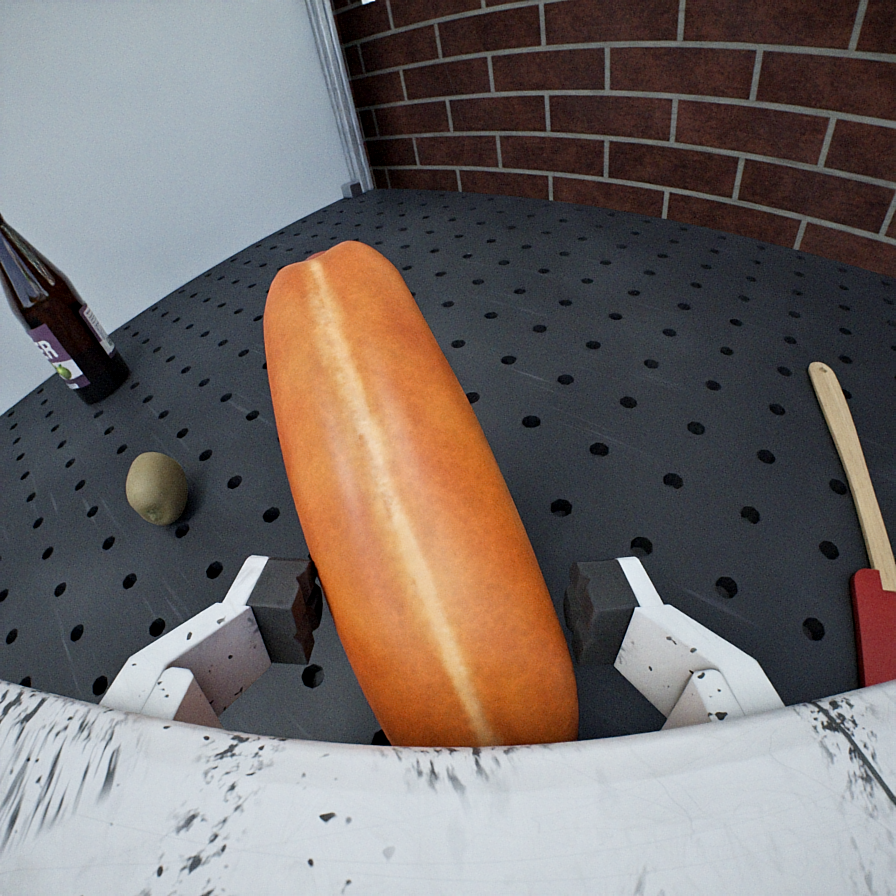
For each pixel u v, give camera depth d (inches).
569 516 9.43
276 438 12.64
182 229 22.59
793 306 13.63
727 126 19.60
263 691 7.62
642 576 3.32
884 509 7.85
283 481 11.41
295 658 3.28
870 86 13.89
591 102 23.49
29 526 11.76
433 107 30.45
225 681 2.85
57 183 16.24
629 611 3.05
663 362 12.41
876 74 13.41
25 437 15.77
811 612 6.87
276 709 7.36
